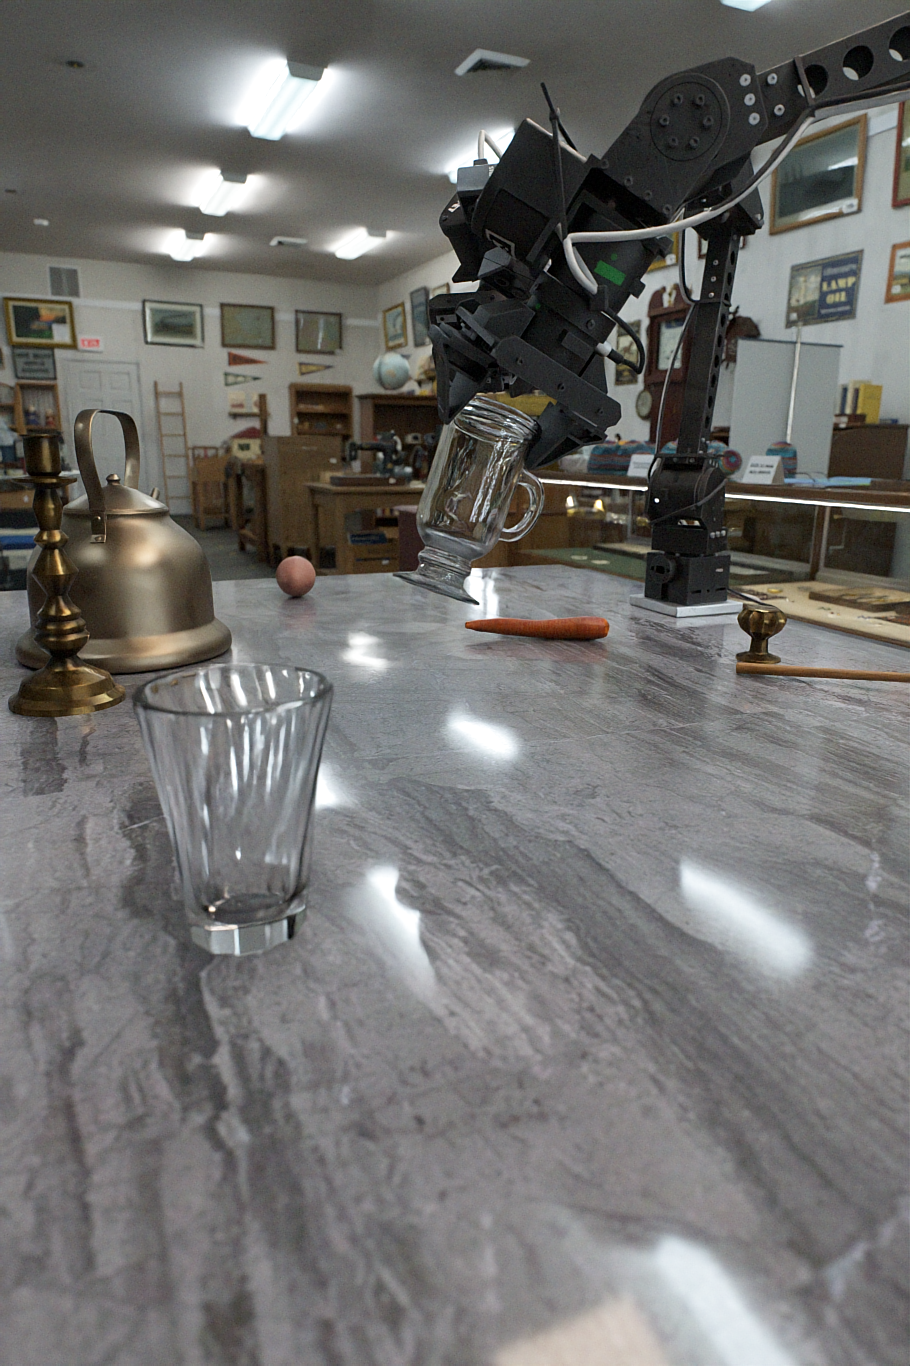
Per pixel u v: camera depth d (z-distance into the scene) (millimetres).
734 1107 307
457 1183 274
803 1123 300
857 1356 224
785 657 972
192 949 399
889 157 5076
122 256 11130
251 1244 253
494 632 1050
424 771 619
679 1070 325
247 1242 253
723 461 2861
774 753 665
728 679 877
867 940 413
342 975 381
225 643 954
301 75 5443
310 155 7133
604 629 1032
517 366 568
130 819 535
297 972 382
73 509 883
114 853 491
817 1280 244
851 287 5392
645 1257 250
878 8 4663
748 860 492
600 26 4891
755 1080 321
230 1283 241
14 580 4918
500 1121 300
